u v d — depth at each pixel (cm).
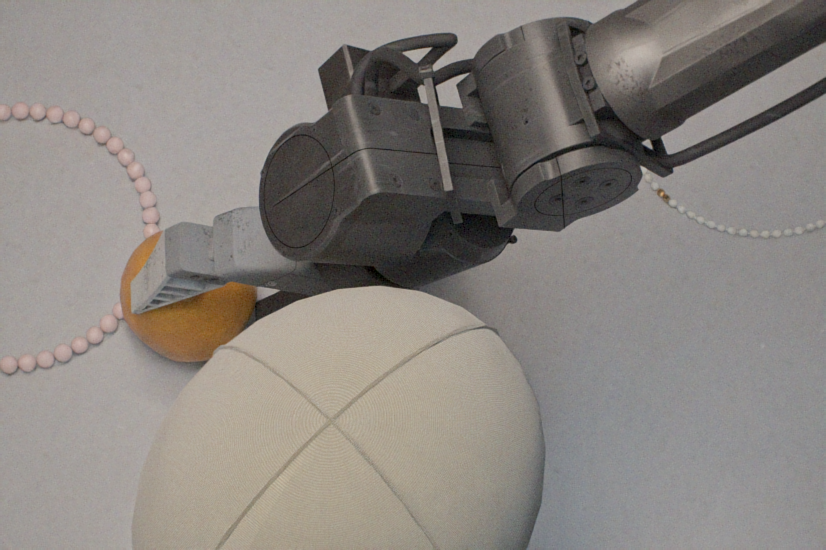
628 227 121.1
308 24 125.7
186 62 124.9
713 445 116.5
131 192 121.9
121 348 118.6
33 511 115.3
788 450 116.4
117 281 120.0
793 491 115.5
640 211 121.4
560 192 93.8
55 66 124.8
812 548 114.4
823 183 122.0
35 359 117.7
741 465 116.1
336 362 86.9
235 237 103.9
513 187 93.9
